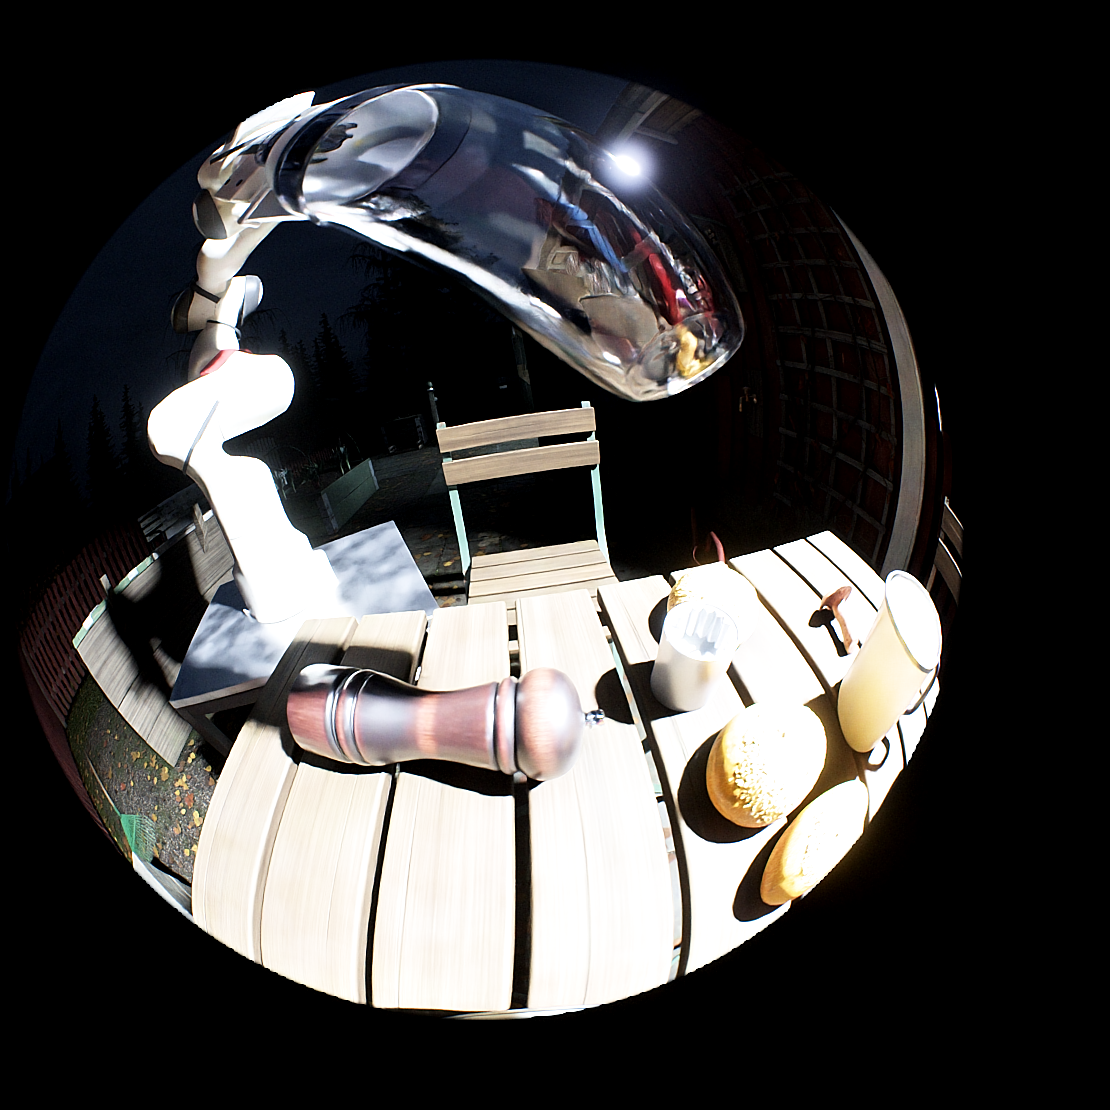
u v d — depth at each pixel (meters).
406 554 0.538
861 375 0.301
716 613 0.140
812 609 0.151
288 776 0.134
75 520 1.127
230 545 0.370
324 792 0.124
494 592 0.721
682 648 0.128
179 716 0.756
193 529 1.119
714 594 0.164
